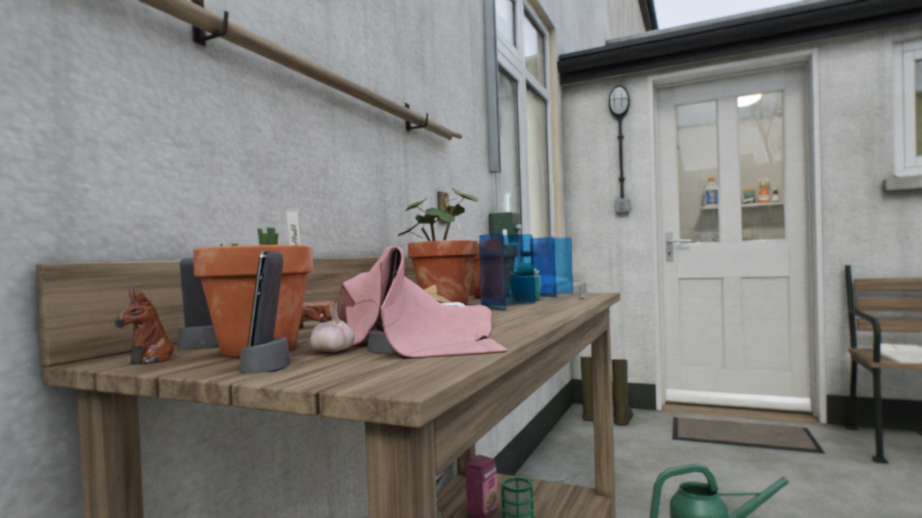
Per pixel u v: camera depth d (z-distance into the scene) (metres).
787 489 2.112
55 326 0.670
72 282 0.689
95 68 0.750
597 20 4.758
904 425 2.728
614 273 3.319
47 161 0.691
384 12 1.459
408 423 0.443
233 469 0.952
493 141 2.156
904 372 2.724
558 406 3.104
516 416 2.410
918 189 2.676
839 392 2.844
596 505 1.484
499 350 0.645
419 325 0.725
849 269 2.761
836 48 2.800
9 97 0.655
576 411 3.273
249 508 0.983
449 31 1.846
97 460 0.674
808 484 2.149
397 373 0.548
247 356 0.580
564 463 2.461
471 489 1.430
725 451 2.534
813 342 2.993
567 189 3.426
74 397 0.714
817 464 2.343
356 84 1.239
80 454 0.719
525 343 0.712
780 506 1.975
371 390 0.479
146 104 0.818
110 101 0.768
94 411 0.673
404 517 0.483
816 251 2.880
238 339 0.672
